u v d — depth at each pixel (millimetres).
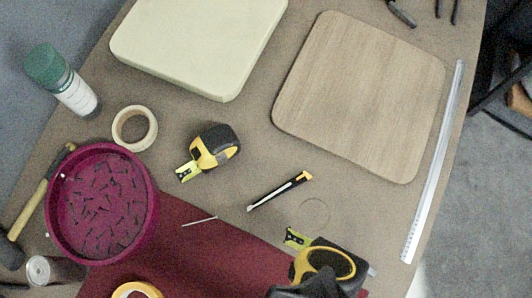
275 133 779
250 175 758
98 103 778
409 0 868
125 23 805
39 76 570
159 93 803
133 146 748
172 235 728
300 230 731
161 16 808
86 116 768
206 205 743
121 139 769
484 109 1708
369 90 790
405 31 843
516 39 1643
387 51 815
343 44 818
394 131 767
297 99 784
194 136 778
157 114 791
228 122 785
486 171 1629
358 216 737
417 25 848
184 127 783
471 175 1624
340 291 416
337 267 471
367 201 744
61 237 693
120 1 921
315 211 740
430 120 774
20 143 785
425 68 805
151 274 709
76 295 697
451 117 787
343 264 479
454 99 798
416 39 838
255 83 807
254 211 740
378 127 769
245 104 795
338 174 758
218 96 763
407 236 725
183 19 805
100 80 814
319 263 474
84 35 849
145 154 769
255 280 707
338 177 756
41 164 765
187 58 779
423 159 765
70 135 781
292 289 379
